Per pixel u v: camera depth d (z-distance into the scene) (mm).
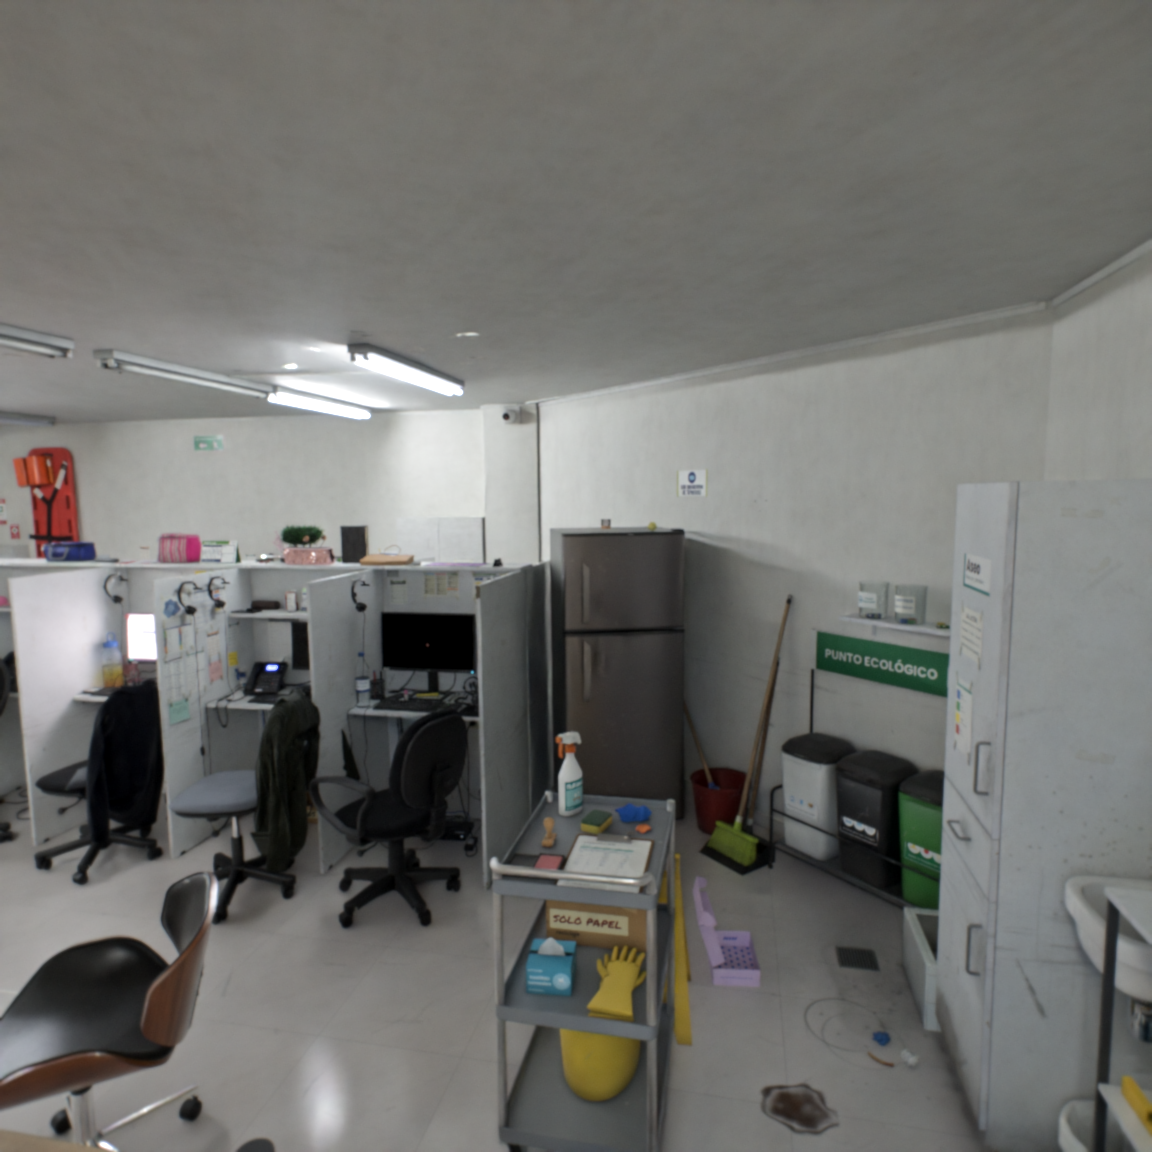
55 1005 2100
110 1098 2370
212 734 4173
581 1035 2099
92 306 2753
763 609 4079
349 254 2182
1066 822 1988
